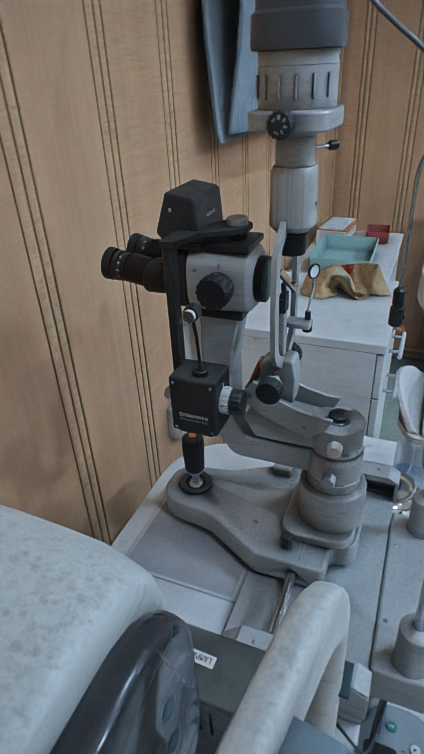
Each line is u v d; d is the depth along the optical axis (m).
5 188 0.641
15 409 0.719
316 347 1.364
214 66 1.027
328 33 0.448
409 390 0.586
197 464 0.804
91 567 0.192
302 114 0.475
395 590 0.711
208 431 0.617
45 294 0.739
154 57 0.907
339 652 0.196
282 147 0.522
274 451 0.721
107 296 0.887
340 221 2.260
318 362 1.384
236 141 1.322
